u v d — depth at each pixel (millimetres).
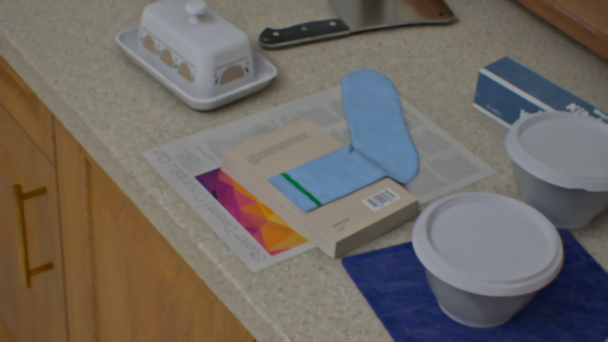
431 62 1413
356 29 1441
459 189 1226
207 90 1298
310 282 1101
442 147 1280
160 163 1223
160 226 1192
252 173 1186
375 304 1079
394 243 1153
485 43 1456
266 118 1298
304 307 1075
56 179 1522
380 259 1127
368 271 1113
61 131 1451
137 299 1420
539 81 1307
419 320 1067
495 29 1483
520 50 1449
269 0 1499
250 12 1473
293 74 1372
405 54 1423
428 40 1451
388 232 1165
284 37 1404
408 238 1160
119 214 1390
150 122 1279
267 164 1199
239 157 1205
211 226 1152
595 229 1191
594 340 1063
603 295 1110
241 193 1194
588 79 1408
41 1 1458
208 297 1265
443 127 1310
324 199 1158
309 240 1146
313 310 1073
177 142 1253
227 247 1131
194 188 1195
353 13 1470
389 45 1436
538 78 1311
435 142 1286
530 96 1282
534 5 1425
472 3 1530
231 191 1196
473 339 1053
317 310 1073
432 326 1062
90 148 1283
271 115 1303
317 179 1182
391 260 1127
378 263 1122
